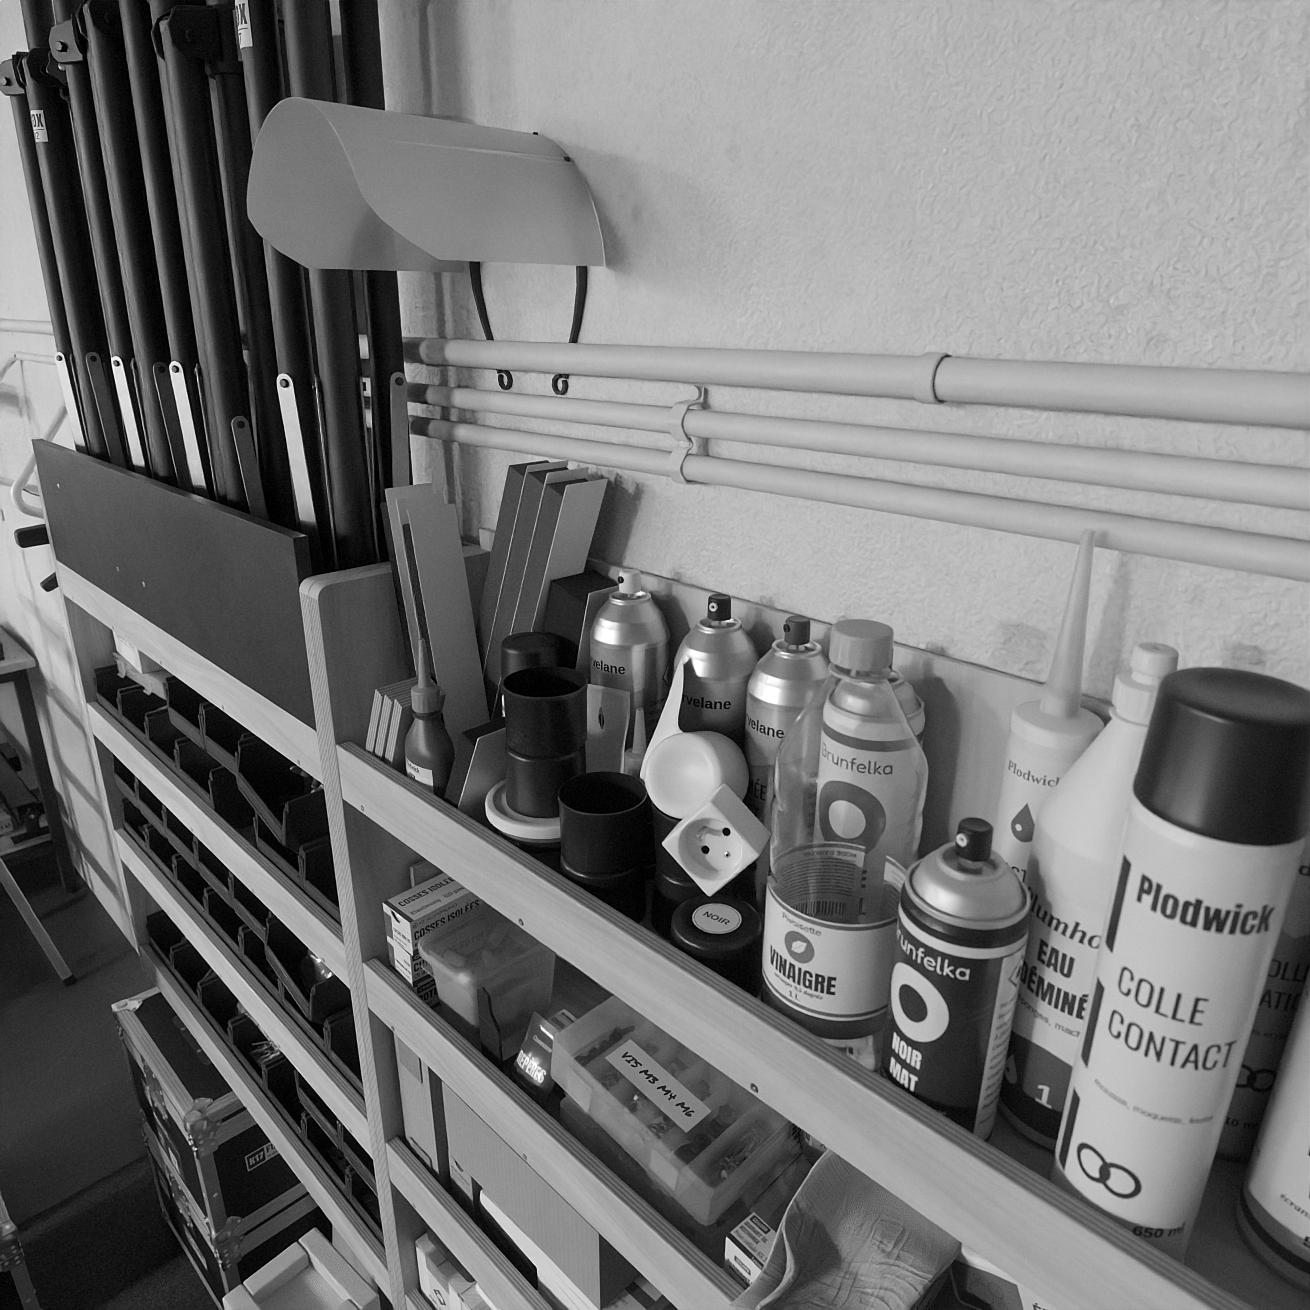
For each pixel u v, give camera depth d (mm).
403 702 810
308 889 1063
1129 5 459
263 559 888
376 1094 1018
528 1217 878
